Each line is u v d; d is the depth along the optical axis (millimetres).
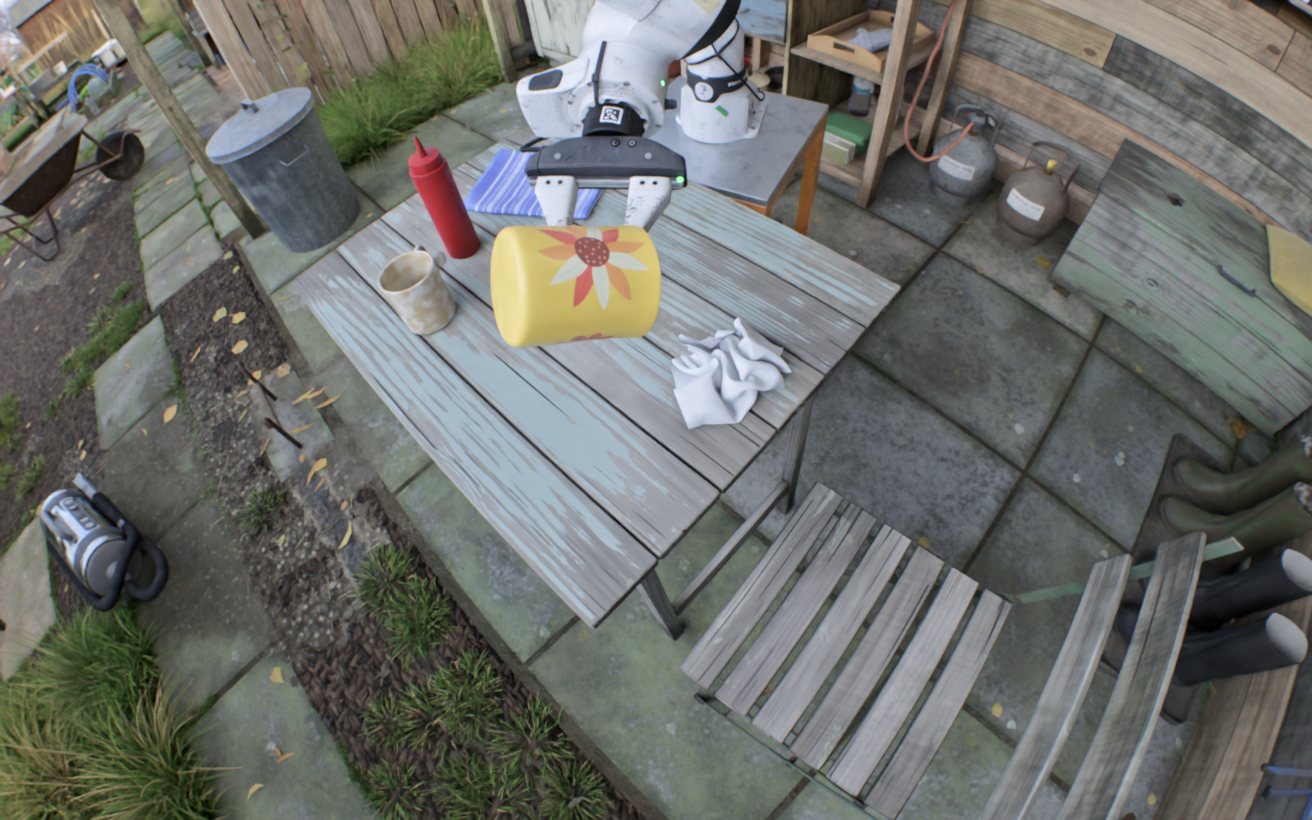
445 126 2419
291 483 1422
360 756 1030
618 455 609
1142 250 1262
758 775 983
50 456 1562
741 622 732
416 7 2636
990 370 1451
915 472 1309
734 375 616
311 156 1733
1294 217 1055
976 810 889
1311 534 827
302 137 1663
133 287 2077
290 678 1124
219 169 1799
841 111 2014
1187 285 1202
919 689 659
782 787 966
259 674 1128
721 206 826
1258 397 1172
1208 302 1174
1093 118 1433
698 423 606
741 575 1213
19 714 931
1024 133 1669
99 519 1158
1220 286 1118
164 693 1089
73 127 2441
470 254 805
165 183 2652
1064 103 1479
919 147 1972
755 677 691
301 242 1942
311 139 1708
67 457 1549
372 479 1412
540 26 2399
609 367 674
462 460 619
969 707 1007
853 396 1440
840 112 2010
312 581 1261
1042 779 400
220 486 1429
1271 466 949
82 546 1053
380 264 823
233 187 1891
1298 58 783
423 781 1003
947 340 1517
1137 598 1066
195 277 2026
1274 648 652
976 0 1456
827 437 1381
